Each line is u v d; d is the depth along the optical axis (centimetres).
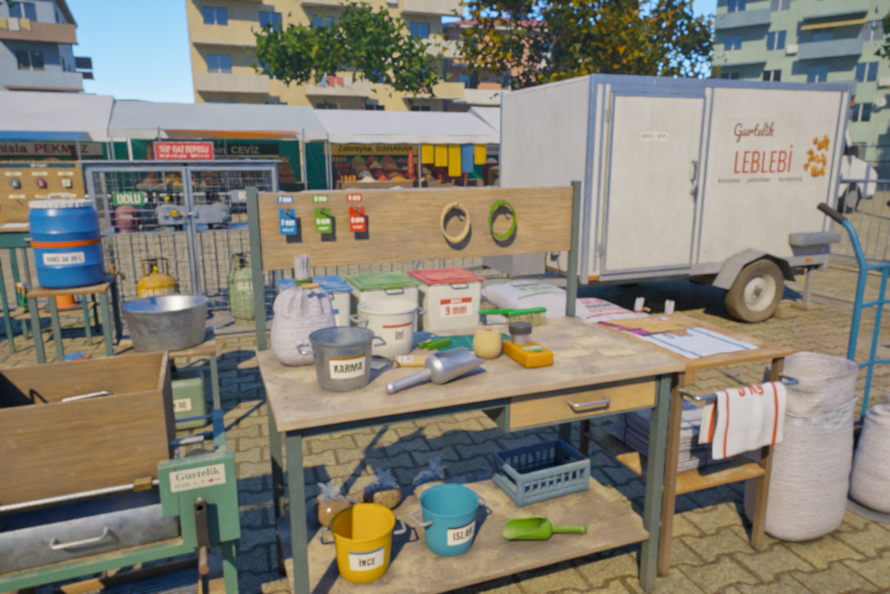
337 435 323.4
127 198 450.8
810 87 522.6
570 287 237.8
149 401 148.9
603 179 470.7
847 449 229.7
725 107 496.8
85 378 173.1
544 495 219.7
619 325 242.5
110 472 149.1
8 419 139.2
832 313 567.9
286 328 181.9
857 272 763.6
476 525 206.2
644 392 189.6
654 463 196.4
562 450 249.0
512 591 207.2
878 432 245.6
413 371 180.9
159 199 501.1
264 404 365.3
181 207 463.7
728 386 390.5
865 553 227.5
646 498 201.6
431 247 215.2
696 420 229.0
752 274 521.4
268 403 202.5
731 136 504.7
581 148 470.5
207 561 144.6
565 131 489.0
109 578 185.2
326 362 162.6
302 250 199.8
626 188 476.8
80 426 144.7
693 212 503.9
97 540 147.5
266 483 276.9
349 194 201.4
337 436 322.3
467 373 179.0
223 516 153.8
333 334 176.1
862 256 242.3
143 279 487.0
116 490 148.4
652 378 189.6
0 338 502.5
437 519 186.5
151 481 150.5
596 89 452.7
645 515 202.9
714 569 218.1
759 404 198.8
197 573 190.3
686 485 212.0
